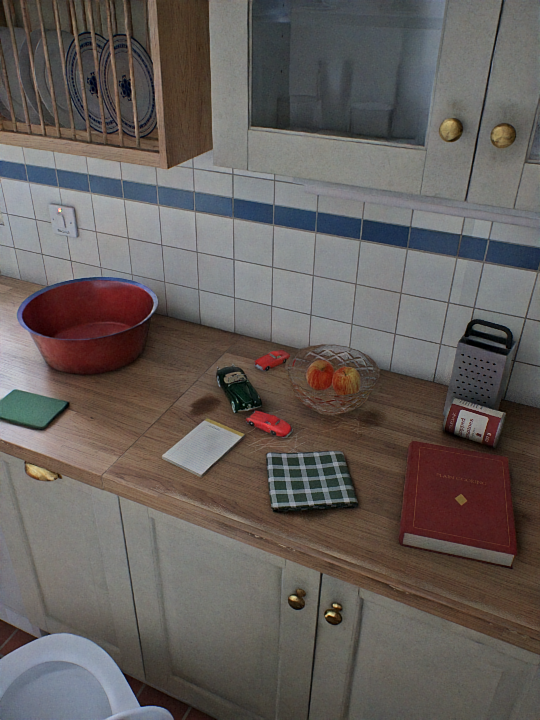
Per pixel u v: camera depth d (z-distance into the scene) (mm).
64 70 1293
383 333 1505
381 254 1410
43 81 1350
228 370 1471
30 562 1608
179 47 1225
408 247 1374
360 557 1058
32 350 1610
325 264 1483
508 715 1118
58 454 1269
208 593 1328
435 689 1159
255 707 1472
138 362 1568
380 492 1190
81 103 1341
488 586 1012
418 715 1219
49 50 1361
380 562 1049
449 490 1148
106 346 1461
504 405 1435
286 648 1300
